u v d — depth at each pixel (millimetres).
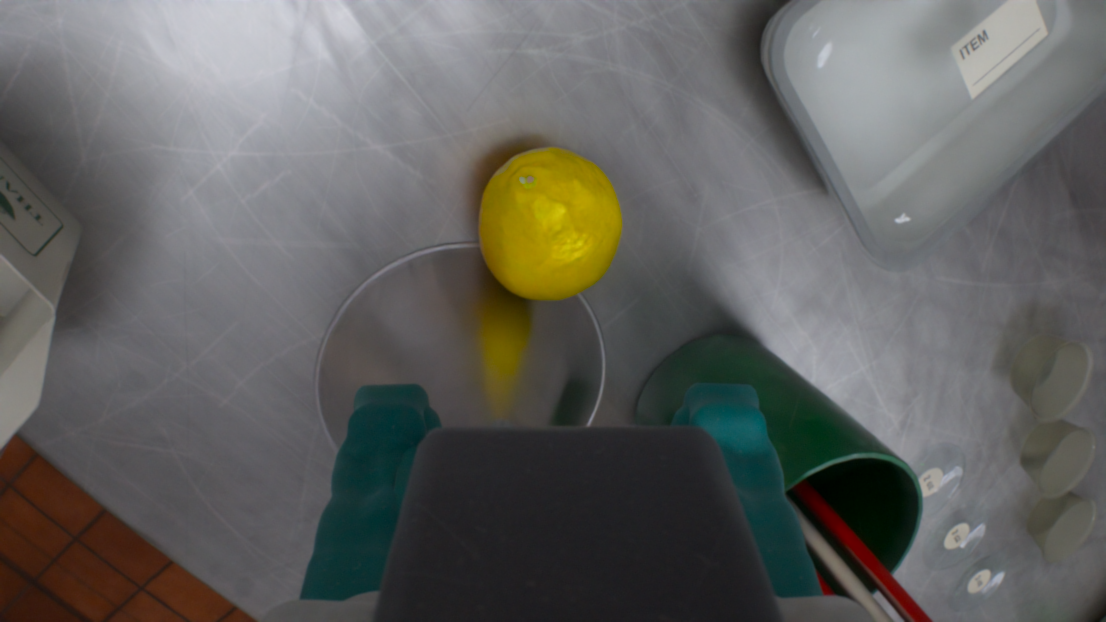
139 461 380
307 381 388
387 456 149
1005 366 519
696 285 426
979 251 472
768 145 405
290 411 392
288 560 426
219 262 353
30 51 292
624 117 379
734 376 396
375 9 329
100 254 335
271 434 394
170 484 389
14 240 254
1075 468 595
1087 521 635
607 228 332
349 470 147
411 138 356
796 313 451
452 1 336
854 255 446
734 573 63
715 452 82
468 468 77
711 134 394
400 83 345
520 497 73
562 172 319
